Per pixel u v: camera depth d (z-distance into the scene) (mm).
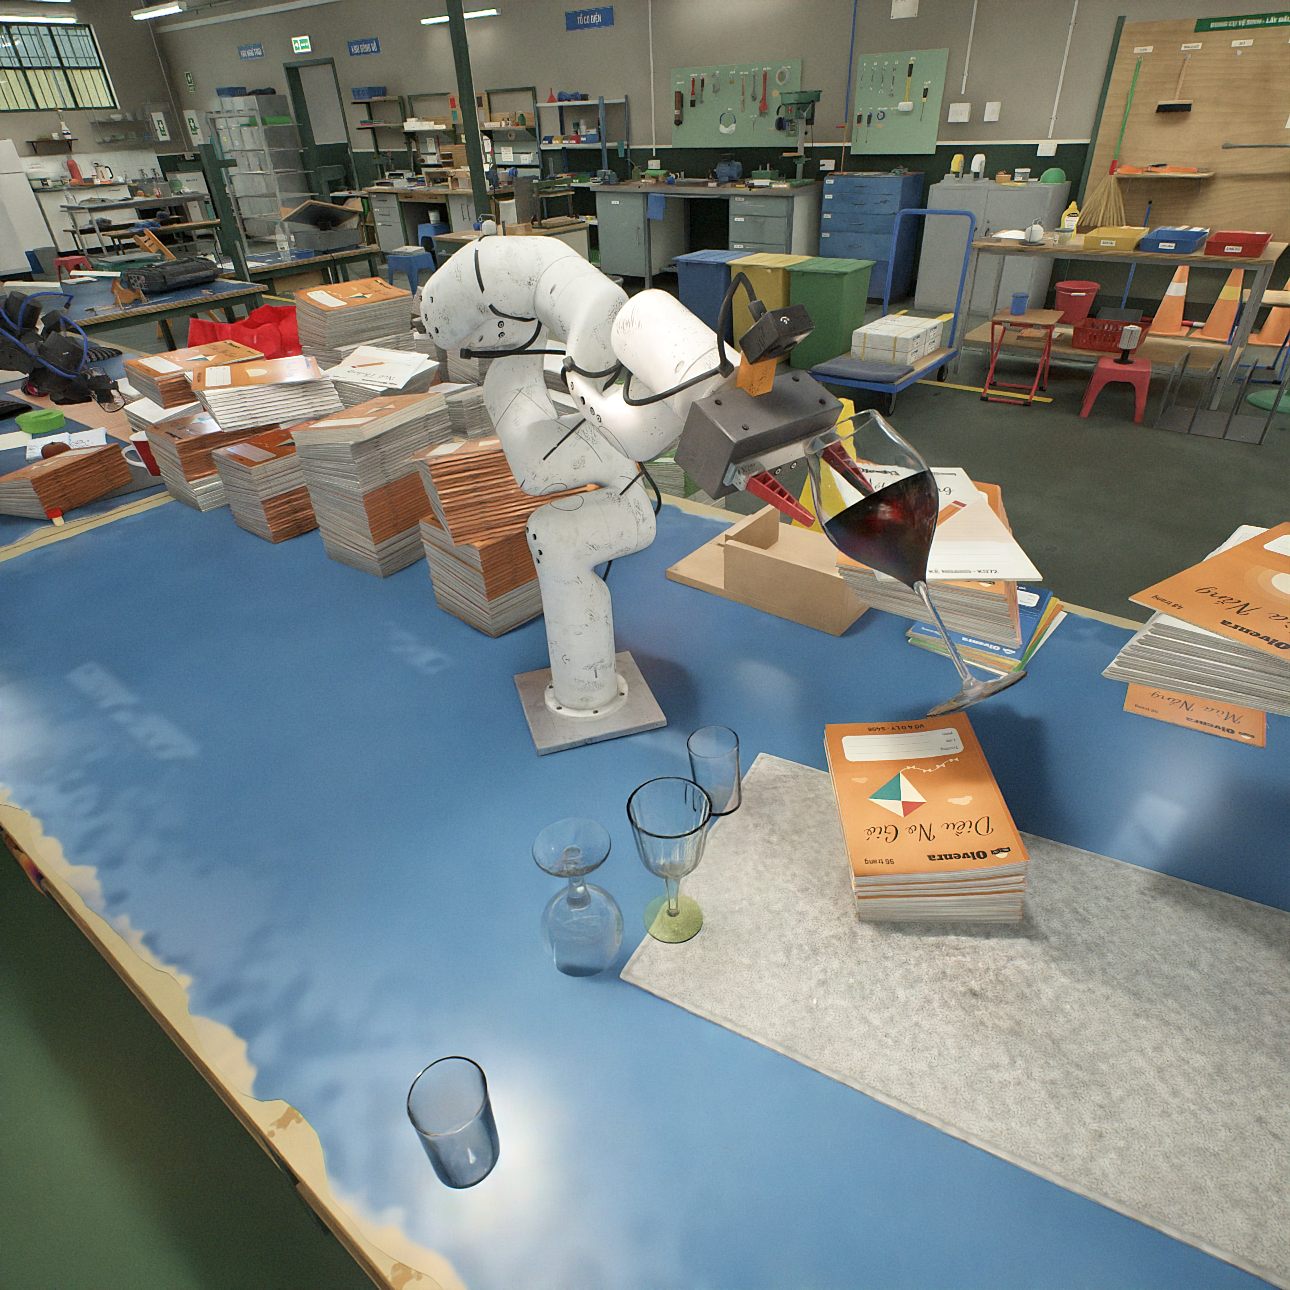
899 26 6277
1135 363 4306
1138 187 5748
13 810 1086
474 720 1205
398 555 1601
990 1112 712
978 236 6186
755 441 648
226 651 1390
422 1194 679
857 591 860
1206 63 5246
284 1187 1386
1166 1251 625
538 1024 801
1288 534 840
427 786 1091
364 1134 721
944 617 849
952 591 821
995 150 6262
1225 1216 640
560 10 7946
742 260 5374
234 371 1678
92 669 1361
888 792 929
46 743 1201
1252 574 788
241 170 11591
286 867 983
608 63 7891
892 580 819
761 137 7276
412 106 9643
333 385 1693
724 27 7075
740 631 1377
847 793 935
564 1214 663
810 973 831
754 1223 652
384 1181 689
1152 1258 622
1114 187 5785
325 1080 763
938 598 835
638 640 1367
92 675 1346
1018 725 1146
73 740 1204
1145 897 892
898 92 6453
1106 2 5485
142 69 12045
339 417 1538
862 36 6461
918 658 1290
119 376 2964
